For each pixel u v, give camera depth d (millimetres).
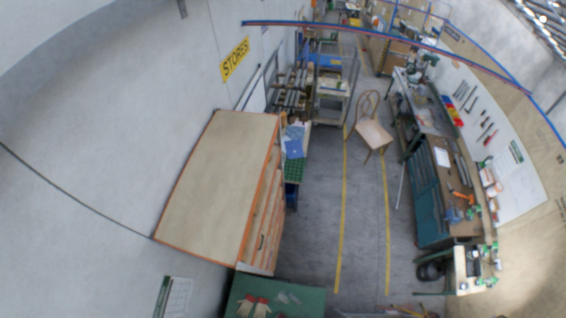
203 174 948
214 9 943
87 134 416
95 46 364
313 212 2710
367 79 4760
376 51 4763
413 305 1840
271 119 1172
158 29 605
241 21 1337
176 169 939
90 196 441
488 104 1669
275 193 1592
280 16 2455
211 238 760
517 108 1204
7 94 95
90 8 292
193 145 1075
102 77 428
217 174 948
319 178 3034
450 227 1606
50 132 285
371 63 5281
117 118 530
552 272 541
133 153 634
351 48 5989
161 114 766
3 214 149
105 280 462
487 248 1304
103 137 482
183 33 764
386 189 2888
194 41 867
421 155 2513
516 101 1210
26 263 185
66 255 322
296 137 2310
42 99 244
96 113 438
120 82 508
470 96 2026
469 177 1897
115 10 246
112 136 521
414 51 6152
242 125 1147
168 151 857
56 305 236
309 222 2625
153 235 750
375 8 4726
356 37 6735
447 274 1912
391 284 2054
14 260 154
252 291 1589
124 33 455
